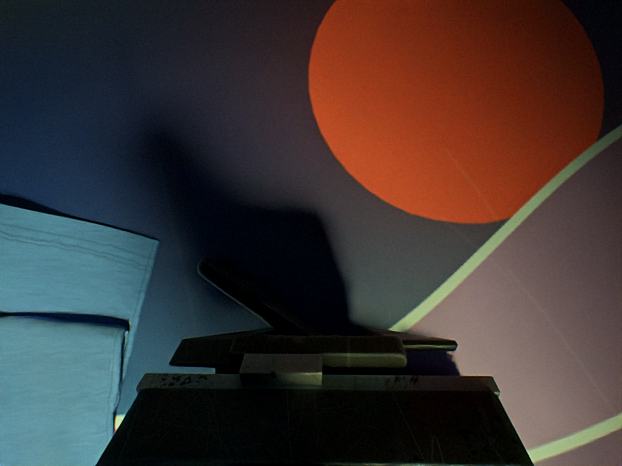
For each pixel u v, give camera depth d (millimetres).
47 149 240
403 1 266
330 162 242
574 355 223
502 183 242
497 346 223
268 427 74
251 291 179
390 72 255
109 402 200
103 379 200
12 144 240
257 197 237
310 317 223
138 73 251
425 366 220
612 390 219
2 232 210
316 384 84
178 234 231
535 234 236
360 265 230
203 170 239
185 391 83
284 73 253
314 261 230
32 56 252
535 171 244
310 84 252
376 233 234
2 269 206
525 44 262
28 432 203
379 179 241
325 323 223
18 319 205
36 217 220
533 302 228
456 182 241
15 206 232
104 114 245
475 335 224
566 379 220
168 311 222
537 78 257
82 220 231
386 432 73
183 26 258
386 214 236
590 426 215
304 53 256
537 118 251
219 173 239
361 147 244
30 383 202
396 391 82
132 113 245
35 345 202
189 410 78
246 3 263
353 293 227
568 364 222
